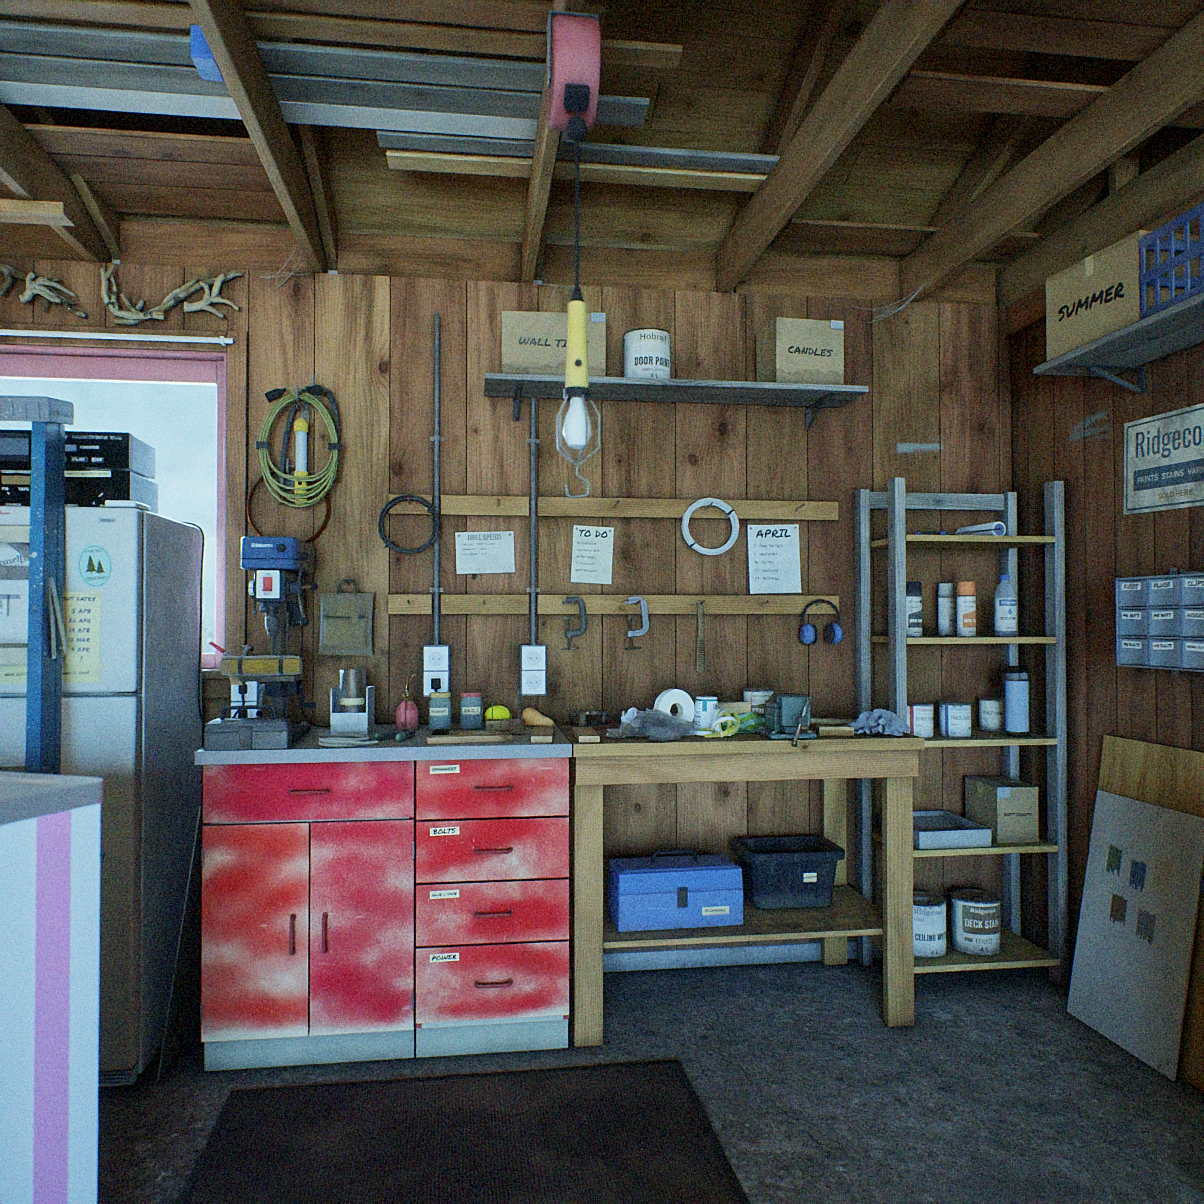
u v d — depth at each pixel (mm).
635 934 3023
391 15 2245
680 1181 2191
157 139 2825
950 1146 2345
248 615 3350
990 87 2553
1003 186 3056
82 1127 1733
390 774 2792
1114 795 3096
